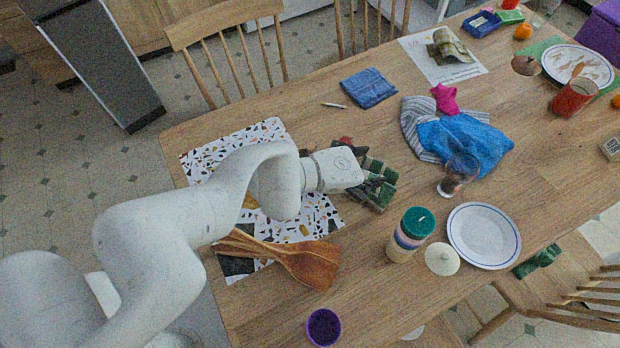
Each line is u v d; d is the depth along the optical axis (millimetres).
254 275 792
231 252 789
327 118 1034
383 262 798
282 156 529
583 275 1054
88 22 1434
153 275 317
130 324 306
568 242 1110
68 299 333
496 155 908
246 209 881
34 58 1915
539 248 803
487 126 983
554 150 947
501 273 776
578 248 1099
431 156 944
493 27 1201
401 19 2103
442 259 720
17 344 303
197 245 415
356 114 1039
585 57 1113
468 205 849
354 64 1155
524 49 1158
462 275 776
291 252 728
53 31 1364
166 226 364
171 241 350
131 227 342
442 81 1099
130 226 342
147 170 1849
